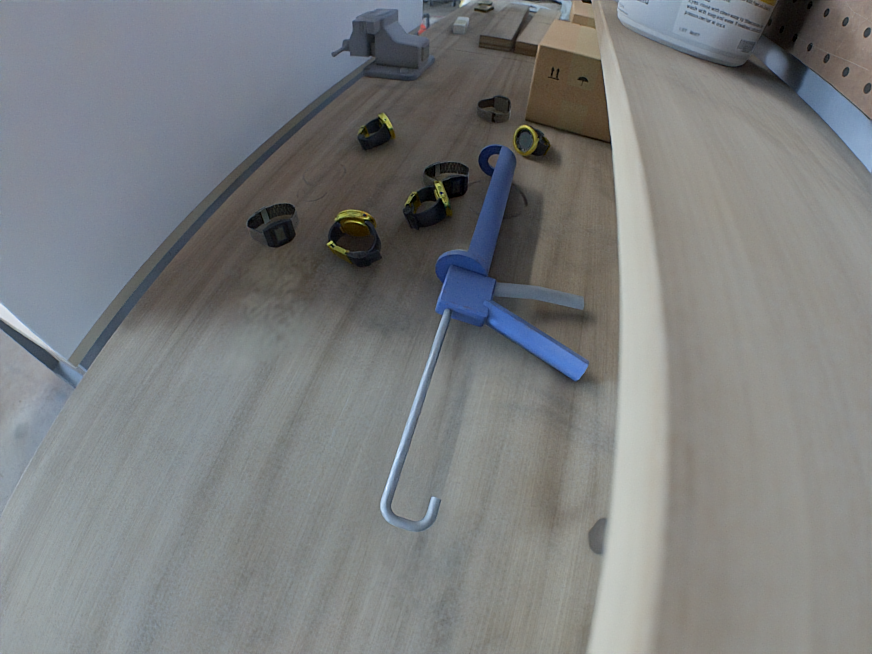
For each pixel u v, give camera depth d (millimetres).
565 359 356
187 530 265
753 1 162
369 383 359
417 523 263
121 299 545
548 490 308
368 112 677
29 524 238
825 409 58
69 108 356
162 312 391
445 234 482
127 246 527
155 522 265
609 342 399
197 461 301
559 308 422
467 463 320
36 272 378
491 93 757
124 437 304
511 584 262
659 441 56
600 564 271
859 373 64
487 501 301
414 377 365
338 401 346
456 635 239
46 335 410
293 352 373
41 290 390
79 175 406
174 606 228
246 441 317
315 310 404
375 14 737
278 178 543
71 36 315
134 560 243
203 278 423
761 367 64
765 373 63
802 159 128
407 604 251
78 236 432
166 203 585
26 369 1253
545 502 302
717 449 54
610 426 343
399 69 787
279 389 349
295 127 921
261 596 244
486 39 941
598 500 303
